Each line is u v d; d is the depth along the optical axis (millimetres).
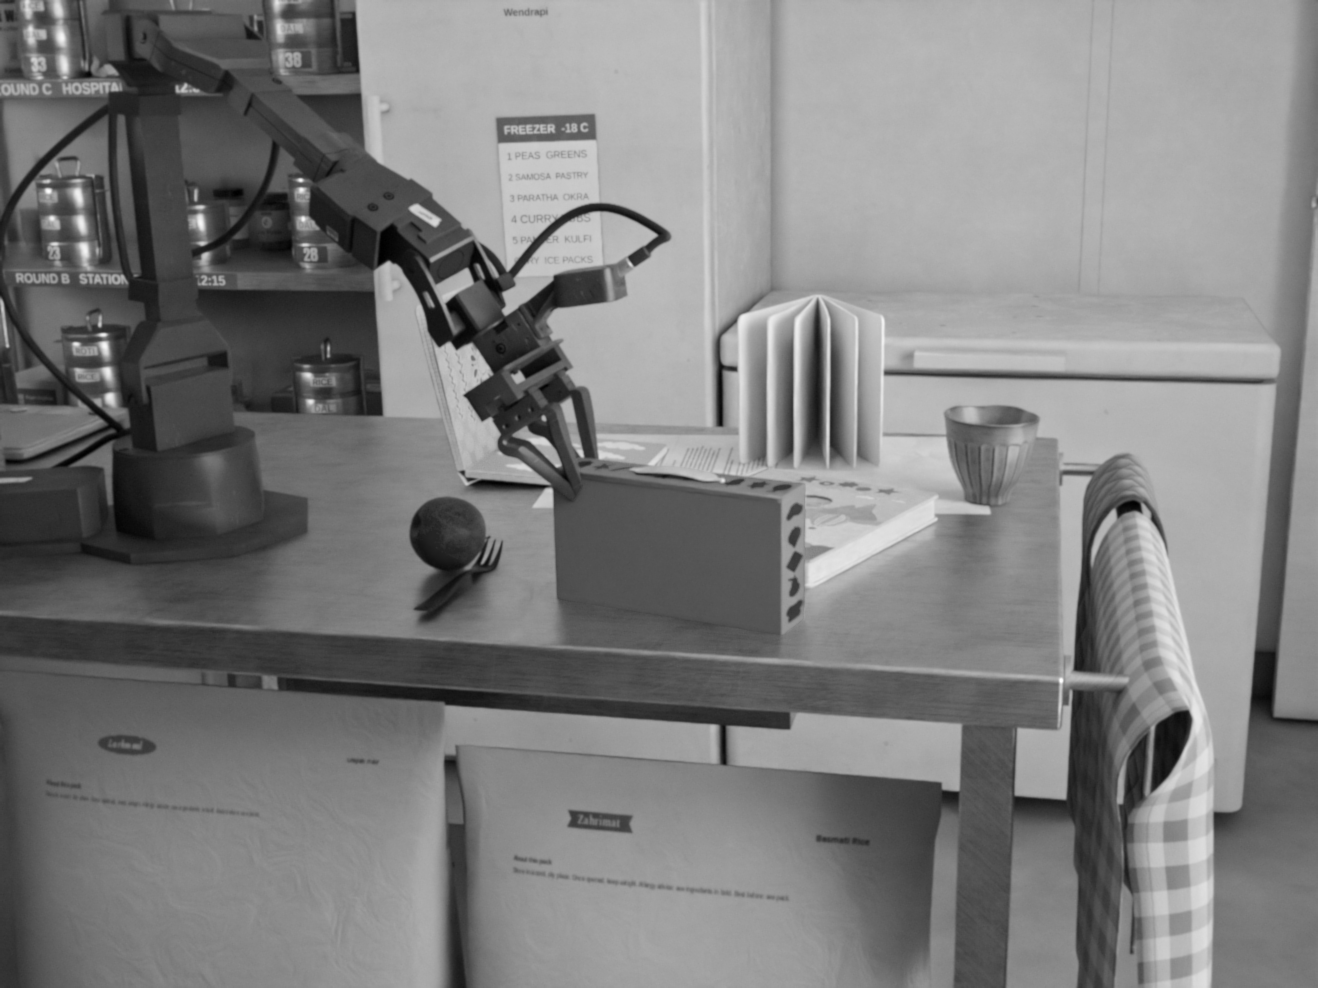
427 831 1360
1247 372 2585
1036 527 1430
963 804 1167
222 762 1389
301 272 3094
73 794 1419
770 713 1393
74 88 3090
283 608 1261
